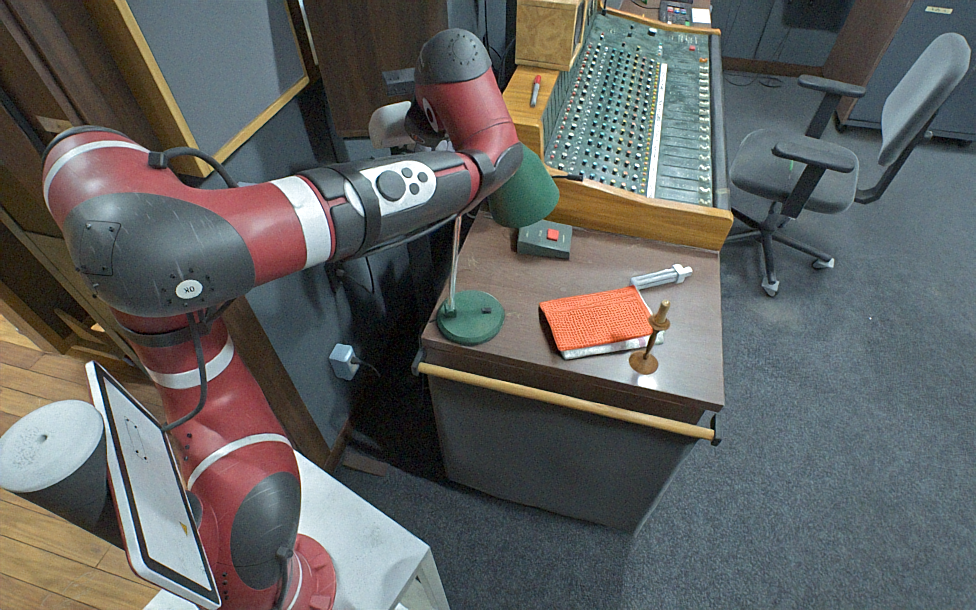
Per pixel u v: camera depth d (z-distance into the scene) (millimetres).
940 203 2604
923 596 1432
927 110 1533
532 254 1262
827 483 1646
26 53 602
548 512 1588
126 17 649
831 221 2513
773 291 2143
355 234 497
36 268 1685
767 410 1822
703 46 1867
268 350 1184
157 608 873
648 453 1103
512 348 1077
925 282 2237
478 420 1216
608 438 1097
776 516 1578
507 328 1113
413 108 726
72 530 1557
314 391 1454
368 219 497
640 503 1291
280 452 687
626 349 1075
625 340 1067
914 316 2108
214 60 805
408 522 1570
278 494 648
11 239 1596
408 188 529
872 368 1939
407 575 905
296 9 1047
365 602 878
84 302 1518
